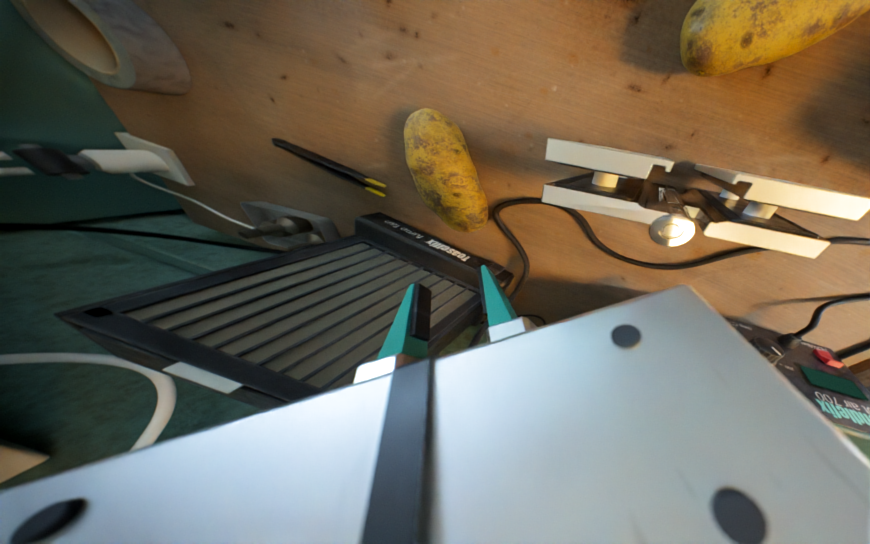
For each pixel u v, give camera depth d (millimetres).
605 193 89
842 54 118
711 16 99
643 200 98
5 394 163
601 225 198
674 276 214
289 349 136
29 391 168
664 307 55
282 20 156
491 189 198
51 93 228
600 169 82
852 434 144
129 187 290
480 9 134
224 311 137
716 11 98
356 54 159
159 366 131
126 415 172
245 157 228
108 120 258
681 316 53
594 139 162
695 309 54
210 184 258
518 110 160
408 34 147
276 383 123
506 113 163
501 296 93
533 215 205
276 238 280
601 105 150
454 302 211
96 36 181
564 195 90
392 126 183
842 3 91
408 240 214
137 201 299
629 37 129
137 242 282
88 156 215
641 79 139
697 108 141
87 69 178
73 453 152
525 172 184
